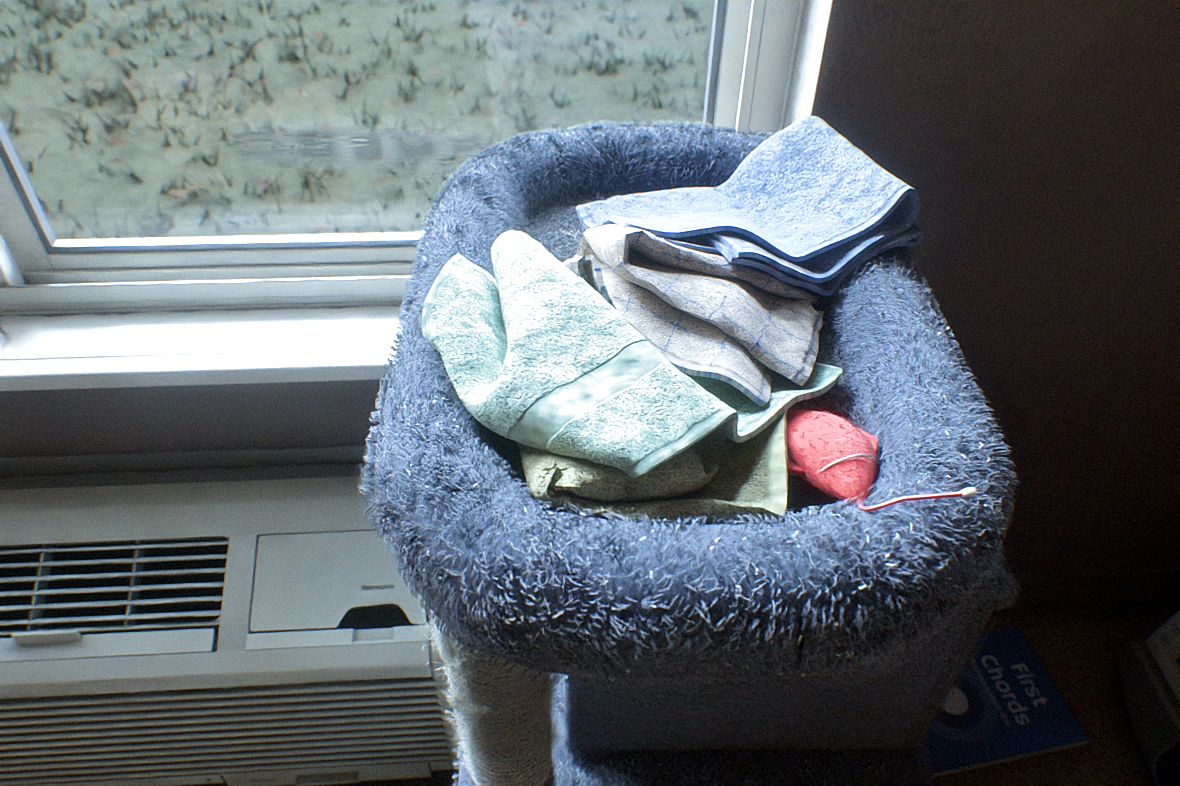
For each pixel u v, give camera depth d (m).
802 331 0.589
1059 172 0.901
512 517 0.450
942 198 0.913
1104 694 1.322
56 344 0.989
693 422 0.470
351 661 0.984
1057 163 0.894
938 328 0.579
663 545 0.436
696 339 0.551
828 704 0.844
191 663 0.974
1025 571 1.384
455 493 0.460
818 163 0.696
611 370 0.494
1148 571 1.389
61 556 1.130
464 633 0.455
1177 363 1.098
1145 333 1.060
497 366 0.532
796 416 0.528
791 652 0.433
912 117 0.849
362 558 1.024
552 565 0.430
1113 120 0.866
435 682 1.012
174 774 1.116
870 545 0.439
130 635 0.980
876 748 0.912
